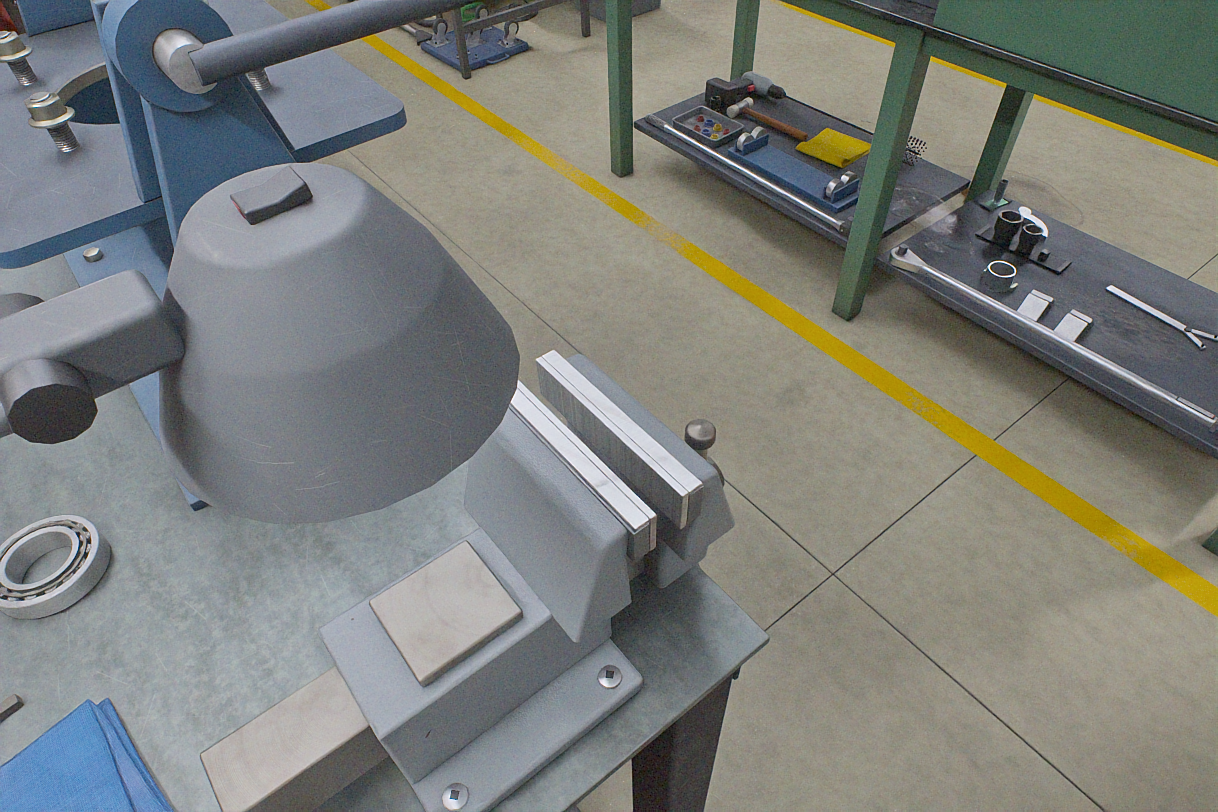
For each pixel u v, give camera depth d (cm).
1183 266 229.4
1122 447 184.0
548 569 47.9
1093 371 174.4
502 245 248.9
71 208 56.5
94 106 89.1
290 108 66.2
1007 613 156.2
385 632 48.6
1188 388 169.8
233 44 47.2
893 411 194.4
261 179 26.4
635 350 213.0
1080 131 284.8
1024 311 187.0
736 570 165.1
